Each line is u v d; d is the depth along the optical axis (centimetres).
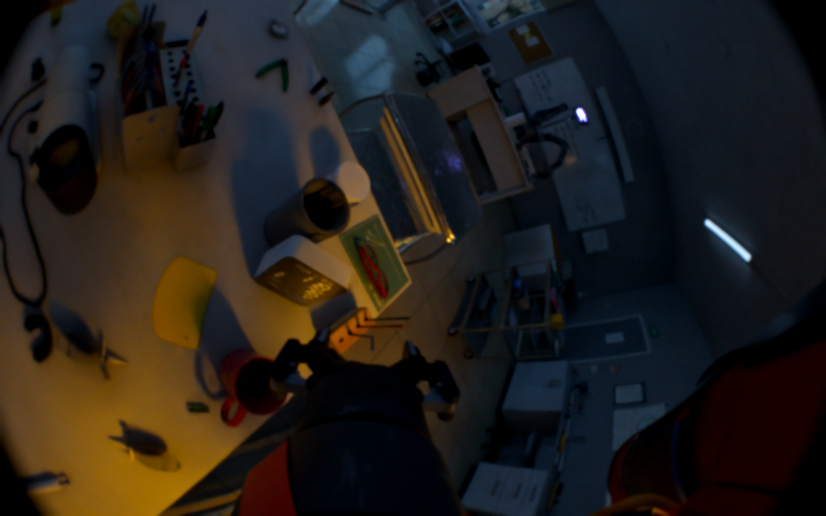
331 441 7.7
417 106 93.6
